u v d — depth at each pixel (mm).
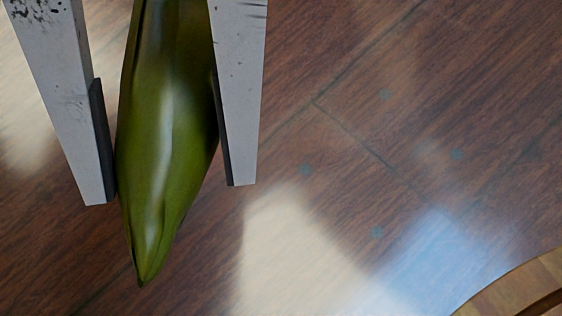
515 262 573
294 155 590
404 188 586
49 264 564
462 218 581
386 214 580
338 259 570
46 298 558
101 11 616
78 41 400
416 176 588
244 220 576
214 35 400
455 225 579
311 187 584
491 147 596
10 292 558
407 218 580
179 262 567
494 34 620
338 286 565
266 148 591
